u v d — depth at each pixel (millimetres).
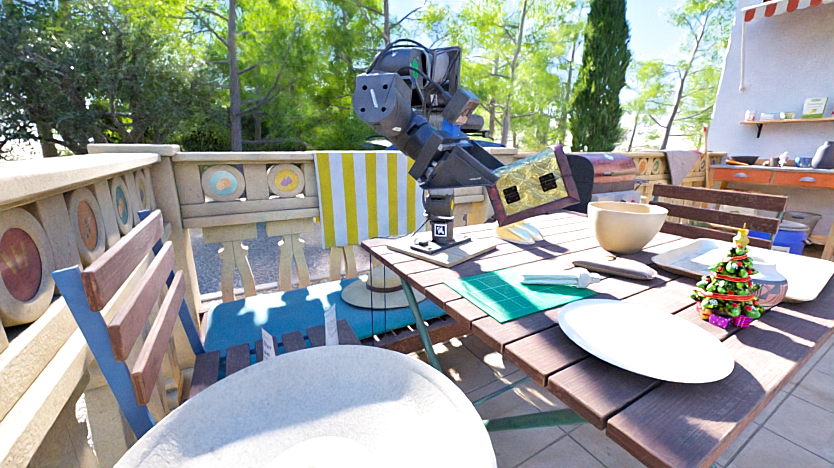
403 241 916
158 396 1014
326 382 547
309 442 466
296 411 503
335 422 494
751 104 3642
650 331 489
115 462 733
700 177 3662
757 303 499
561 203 401
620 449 1123
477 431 413
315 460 440
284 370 542
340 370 560
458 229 1101
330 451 453
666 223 1424
